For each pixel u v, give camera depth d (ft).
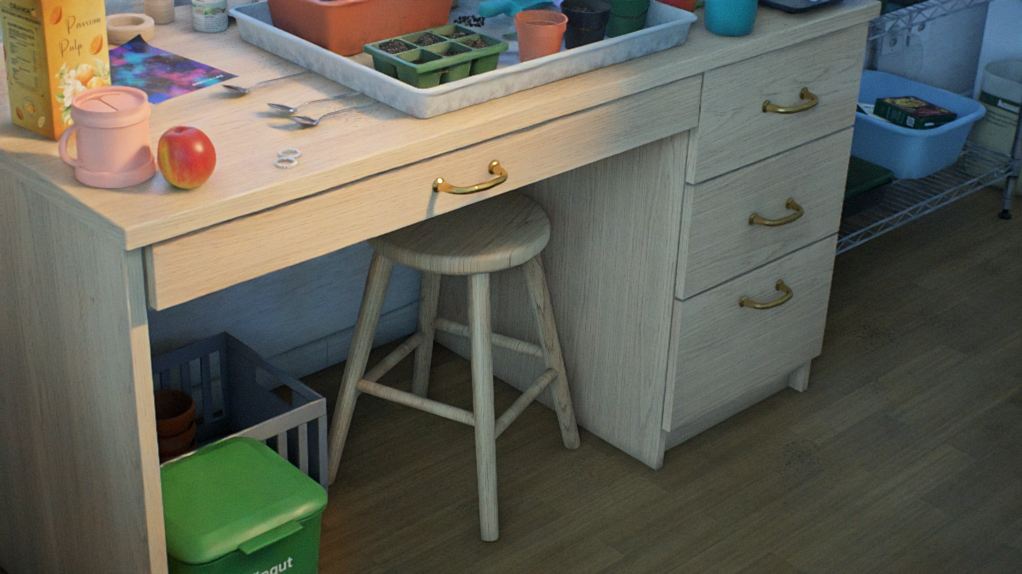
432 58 6.756
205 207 5.705
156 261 5.681
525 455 8.729
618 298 8.455
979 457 8.871
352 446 8.750
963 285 10.819
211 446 7.249
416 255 7.566
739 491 8.486
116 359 5.956
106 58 6.261
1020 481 8.666
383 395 8.090
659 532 8.126
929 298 10.624
